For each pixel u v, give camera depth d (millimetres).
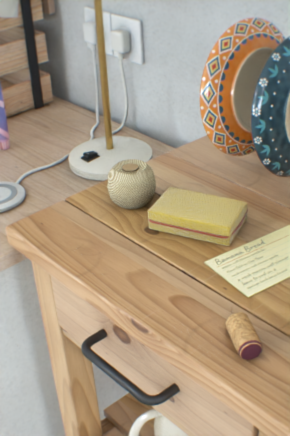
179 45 1133
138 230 792
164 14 1127
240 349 595
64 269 735
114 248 763
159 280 710
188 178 891
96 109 1357
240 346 596
